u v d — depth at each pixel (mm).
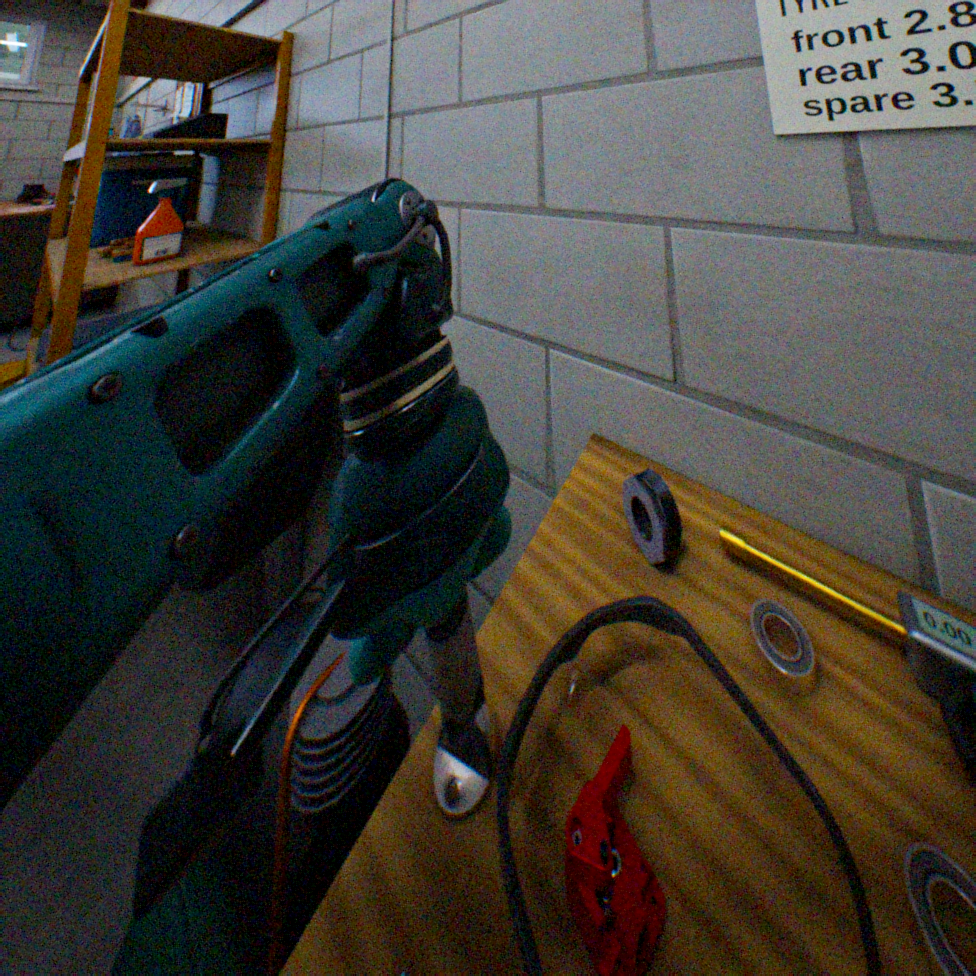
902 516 336
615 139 548
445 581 148
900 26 373
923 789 222
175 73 1712
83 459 69
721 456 422
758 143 439
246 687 445
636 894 185
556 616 311
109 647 64
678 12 514
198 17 2361
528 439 575
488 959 180
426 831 215
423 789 229
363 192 209
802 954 179
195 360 100
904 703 256
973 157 336
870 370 359
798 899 192
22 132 3743
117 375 78
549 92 633
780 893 193
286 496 703
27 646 55
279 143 1271
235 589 955
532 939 163
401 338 172
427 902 194
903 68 368
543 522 390
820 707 256
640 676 274
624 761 224
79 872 580
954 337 330
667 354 470
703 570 341
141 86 3288
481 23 755
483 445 188
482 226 685
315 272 149
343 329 138
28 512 60
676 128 498
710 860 203
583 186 570
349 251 163
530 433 574
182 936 384
